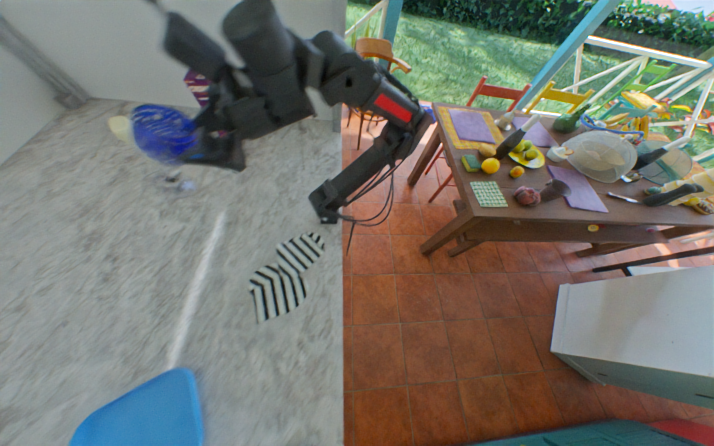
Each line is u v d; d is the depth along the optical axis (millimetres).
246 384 404
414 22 4117
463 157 999
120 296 443
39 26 544
